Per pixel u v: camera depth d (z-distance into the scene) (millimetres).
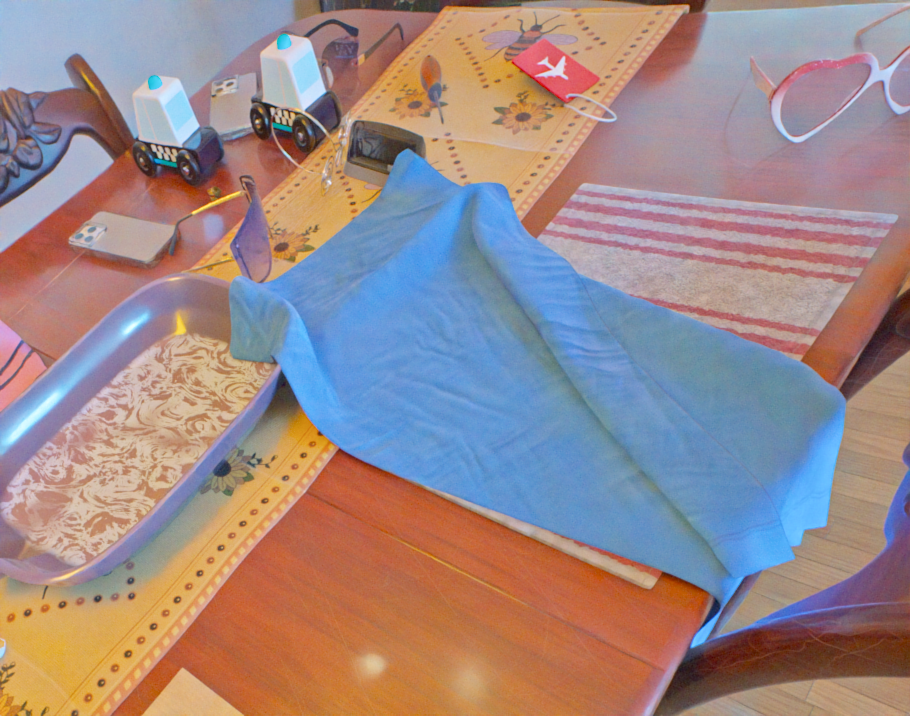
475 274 628
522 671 412
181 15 1803
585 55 786
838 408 466
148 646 480
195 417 596
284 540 510
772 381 474
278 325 586
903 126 601
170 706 447
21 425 600
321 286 674
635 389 502
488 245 618
